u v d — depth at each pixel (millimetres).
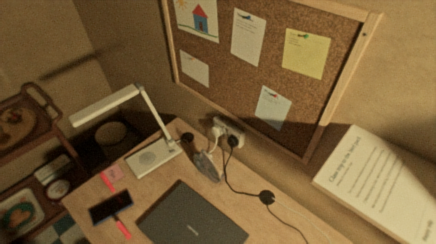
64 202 958
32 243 1547
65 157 1765
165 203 928
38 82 1500
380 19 446
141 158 1076
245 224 897
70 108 1743
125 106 1904
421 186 493
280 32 588
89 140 1994
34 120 1279
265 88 728
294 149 797
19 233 1466
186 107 1188
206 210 908
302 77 618
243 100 834
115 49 1387
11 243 1431
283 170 929
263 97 756
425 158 533
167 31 900
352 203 469
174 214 899
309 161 798
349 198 476
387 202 470
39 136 1215
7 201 1600
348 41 494
